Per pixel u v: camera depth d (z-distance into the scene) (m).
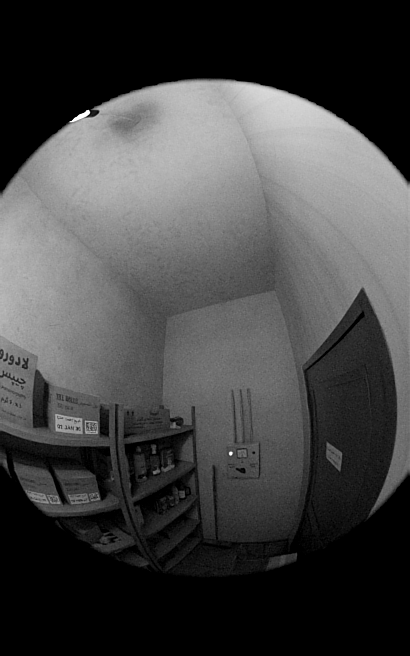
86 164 0.305
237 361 1.373
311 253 0.440
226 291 1.534
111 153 0.319
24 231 0.289
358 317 0.256
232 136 0.339
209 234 0.962
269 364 1.253
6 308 0.272
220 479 0.937
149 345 1.500
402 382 0.095
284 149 0.202
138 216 0.772
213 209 0.789
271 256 1.130
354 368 0.299
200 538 0.500
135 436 0.644
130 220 0.785
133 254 1.047
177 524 0.535
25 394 0.224
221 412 1.229
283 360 1.218
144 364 1.368
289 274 0.824
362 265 0.193
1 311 0.235
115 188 0.548
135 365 1.254
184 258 1.146
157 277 1.306
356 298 0.247
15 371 0.206
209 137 0.351
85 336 0.837
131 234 0.885
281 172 0.328
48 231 0.494
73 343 0.735
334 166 0.102
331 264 0.329
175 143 0.372
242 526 0.562
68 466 0.292
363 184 0.070
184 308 1.768
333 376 0.452
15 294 0.332
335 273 0.323
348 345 0.332
